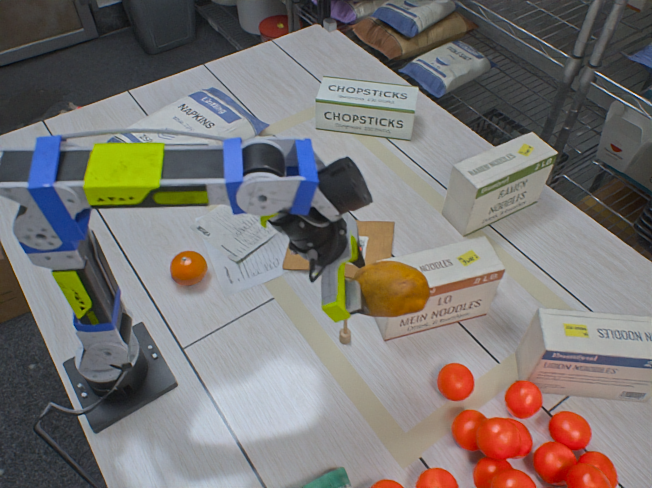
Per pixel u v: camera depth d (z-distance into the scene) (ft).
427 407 2.976
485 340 3.237
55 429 5.602
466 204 3.549
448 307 3.131
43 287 3.458
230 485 2.720
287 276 3.520
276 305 3.381
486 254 3.053
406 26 6.027
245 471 2.762
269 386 3.047
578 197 6.664
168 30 9.695
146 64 9.690
